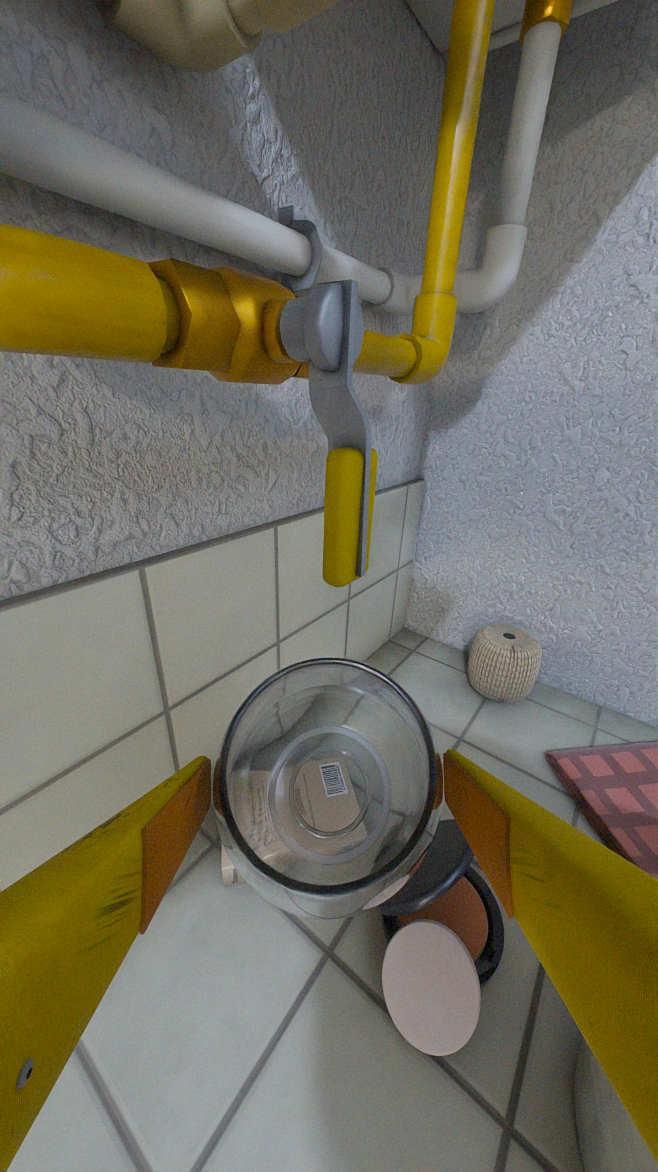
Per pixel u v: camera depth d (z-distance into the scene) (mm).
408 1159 191
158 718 281
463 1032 217
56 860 77
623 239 346
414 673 513
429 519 534
